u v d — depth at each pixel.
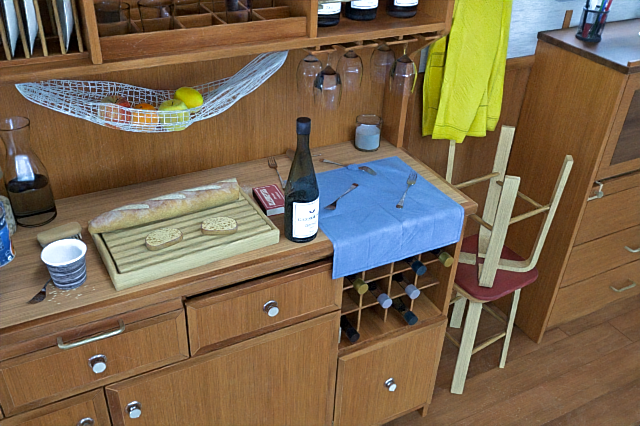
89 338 1.214
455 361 2.326
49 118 1.439
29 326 1.176
